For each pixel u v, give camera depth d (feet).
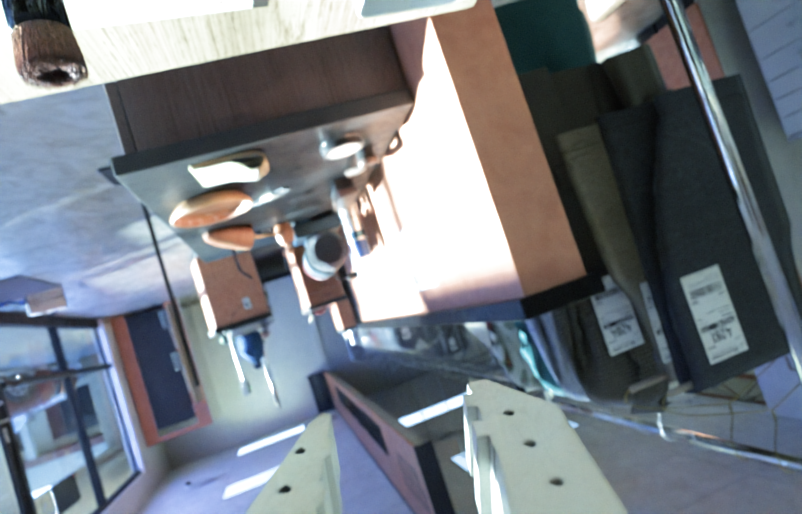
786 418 12.589
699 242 3.048
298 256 23.682
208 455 32.534
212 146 2.710
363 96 2.943
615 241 3.302
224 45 1.487
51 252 13.273
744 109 3.249
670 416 14.986
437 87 2.649
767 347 3.056
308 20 1.502
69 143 8.024
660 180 3.049
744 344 3.020
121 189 10.606
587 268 3.626
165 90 2.729
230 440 32.960
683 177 3.082
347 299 23.889
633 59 3.899
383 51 3.001
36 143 7.697
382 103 2.926
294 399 34.033
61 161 8.526
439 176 2.977
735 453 3.351
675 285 2.980
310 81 2.892
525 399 0.340
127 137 2.668
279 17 1.442
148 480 27.258
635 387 3.247
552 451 0.287
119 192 10.733
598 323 3.542
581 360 3.526
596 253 3.660
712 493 10.497
